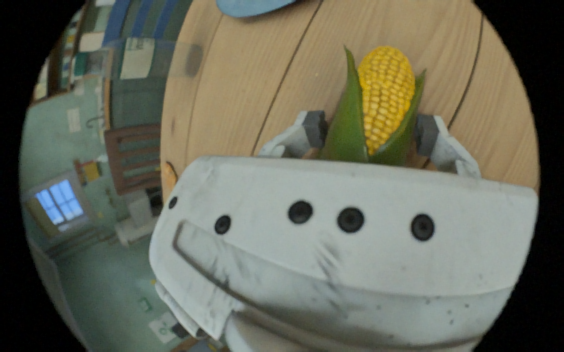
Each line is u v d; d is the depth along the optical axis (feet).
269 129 0.579
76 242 3.780
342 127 0.280
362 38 0.320
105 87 2.160
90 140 3.494
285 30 0.426
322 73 0.422
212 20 0.564
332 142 0.307
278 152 0.262
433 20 0.167
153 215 6.849
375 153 0.248
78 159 3.220
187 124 0.885
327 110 0.452
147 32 2.181
